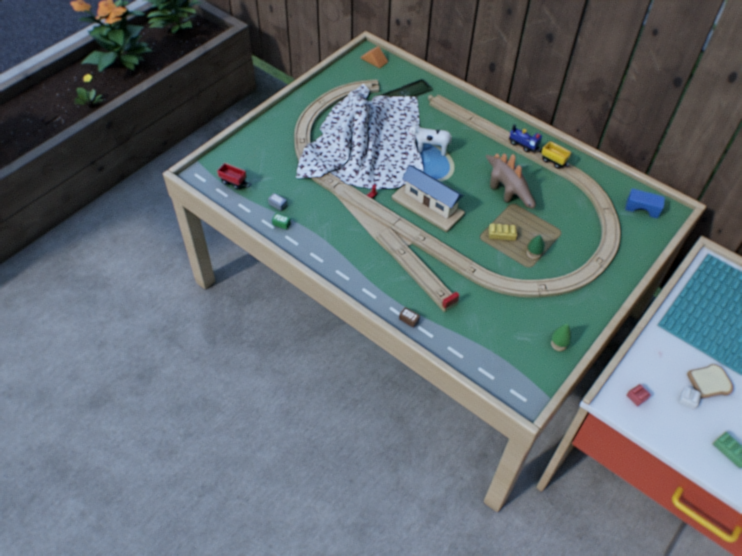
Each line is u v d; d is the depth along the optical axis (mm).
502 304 1634
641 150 1918
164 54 2491
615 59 1801
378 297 1638
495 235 1736
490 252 1723
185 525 1772
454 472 1867
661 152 1882
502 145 1944
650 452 1393
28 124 2269
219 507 1800
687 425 1411
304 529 1772
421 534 1771
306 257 1703
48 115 2293
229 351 2067
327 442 1909
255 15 2643
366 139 1897
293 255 1705
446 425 1945
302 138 1927
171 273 2228
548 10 1838
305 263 1692
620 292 1661
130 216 2362
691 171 1859
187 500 1809
